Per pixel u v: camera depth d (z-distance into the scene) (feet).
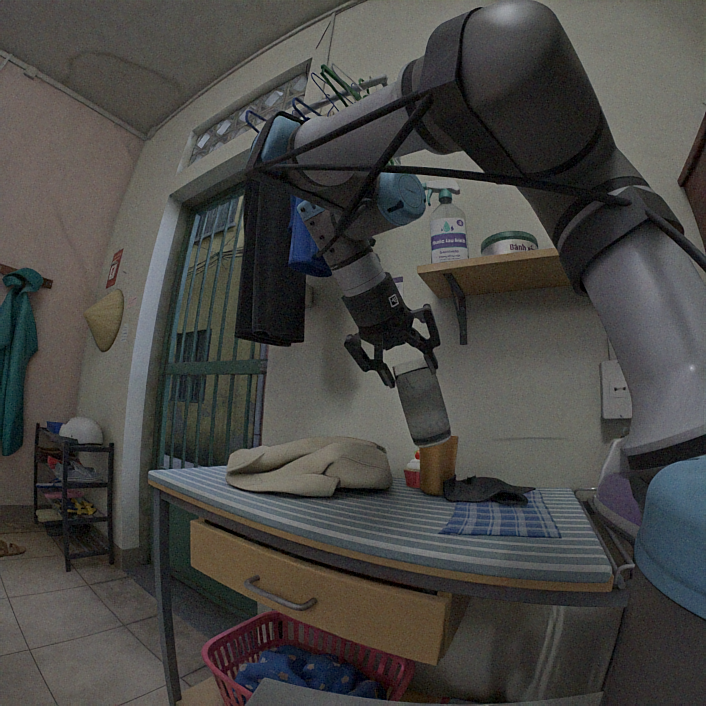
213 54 5.862
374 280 1.427
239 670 1.870
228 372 4.822
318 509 1.609
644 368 0.428
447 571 1.036
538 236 2.474
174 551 4.841
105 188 7.292
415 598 1.053
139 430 5.333
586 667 1.527
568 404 2.143
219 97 6.180
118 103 6.822
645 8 2.034
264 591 1.255
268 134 0.854
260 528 1.475
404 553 1.123
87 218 6.924
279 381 3.502
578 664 1.567
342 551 1.250
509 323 2.481
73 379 6.603
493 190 2.741
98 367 6.165
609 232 0.462
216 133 6.142
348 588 1.185
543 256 1.910
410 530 1.321
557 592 0.867
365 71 3.963
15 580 3.069
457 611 1.154
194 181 5.673
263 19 5.106
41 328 5.983
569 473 2.034
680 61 1.848
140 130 7.962
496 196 2.718
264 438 3.454
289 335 2.675
